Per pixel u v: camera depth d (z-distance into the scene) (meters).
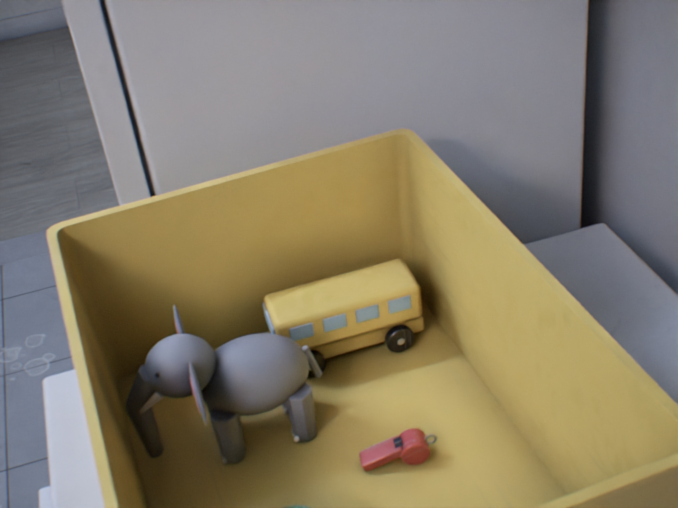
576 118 0.967
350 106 0.885
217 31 0.811
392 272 0.823
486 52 0.897
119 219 0.776
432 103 0.909
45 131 3.184
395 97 0.894
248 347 0.721
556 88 0.941
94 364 0.689
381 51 0.865
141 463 0.761
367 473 0.728
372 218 0.857
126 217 0.777
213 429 0.780
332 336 0.805
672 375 0.781
